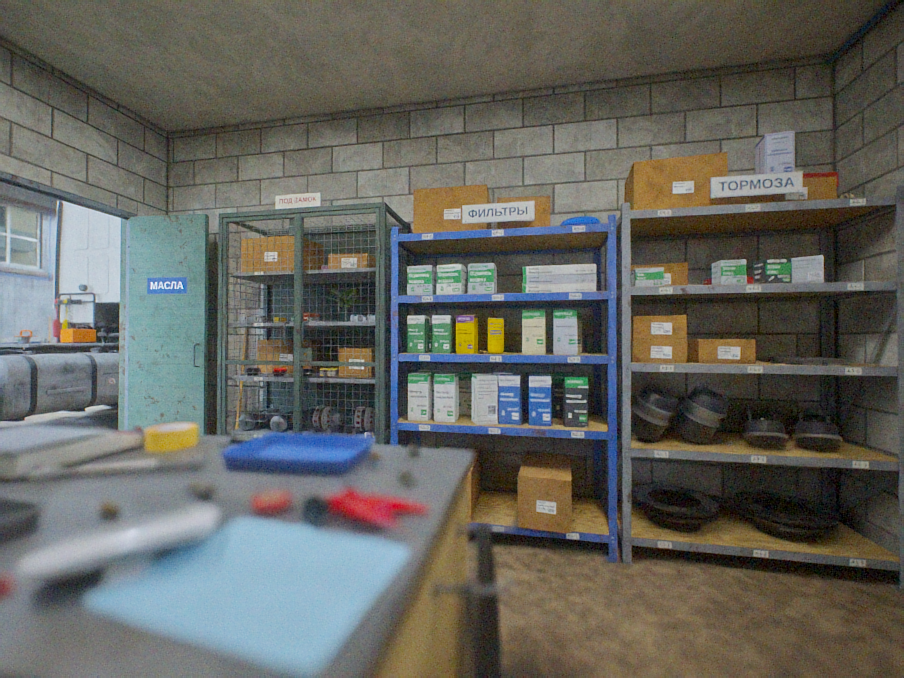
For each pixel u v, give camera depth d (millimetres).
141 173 3045
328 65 2468
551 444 2648
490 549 928
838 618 1671
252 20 2122
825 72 2365
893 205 1918
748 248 2434
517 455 2691
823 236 2349
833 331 2303
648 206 2178
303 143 3027
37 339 9816
